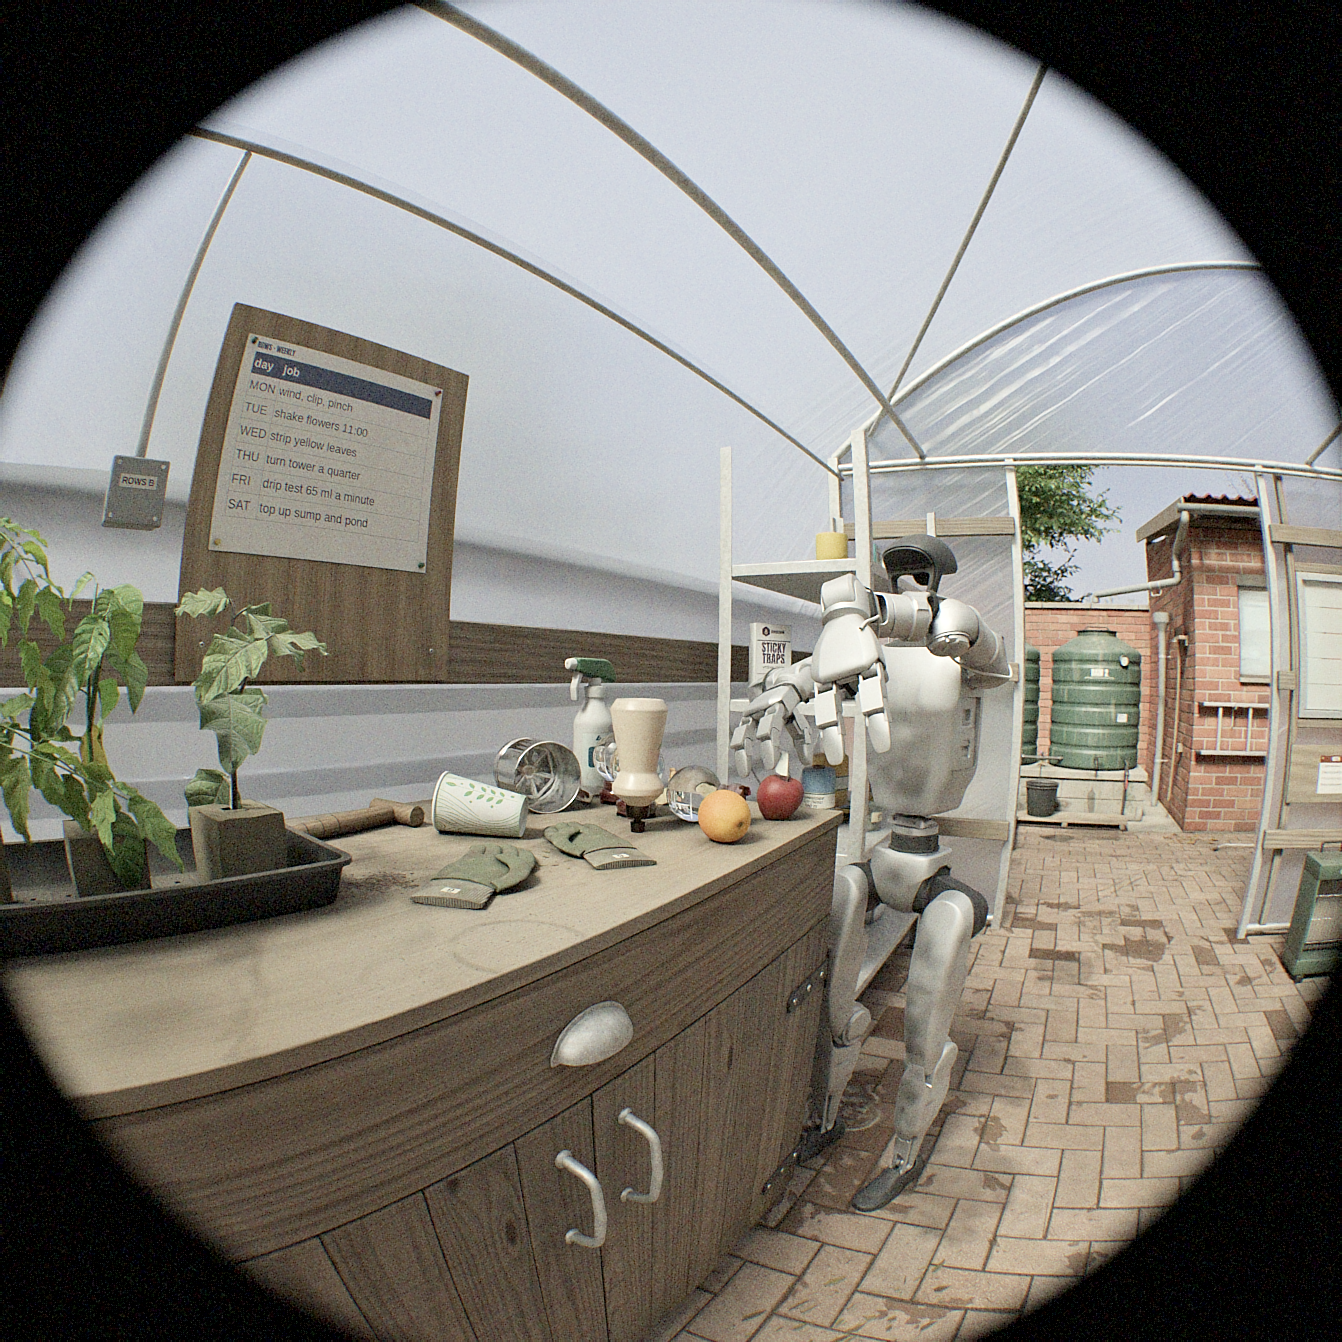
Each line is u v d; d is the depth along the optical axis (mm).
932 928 991
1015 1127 1133
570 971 492
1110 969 1869
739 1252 865
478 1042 408
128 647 368
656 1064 598
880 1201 956
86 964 287
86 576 377
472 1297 361
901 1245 823
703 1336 638
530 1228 433
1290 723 1702
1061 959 2050
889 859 1101
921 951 994
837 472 2856
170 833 357
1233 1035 1162
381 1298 286
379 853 696
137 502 625
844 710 1615
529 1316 414
